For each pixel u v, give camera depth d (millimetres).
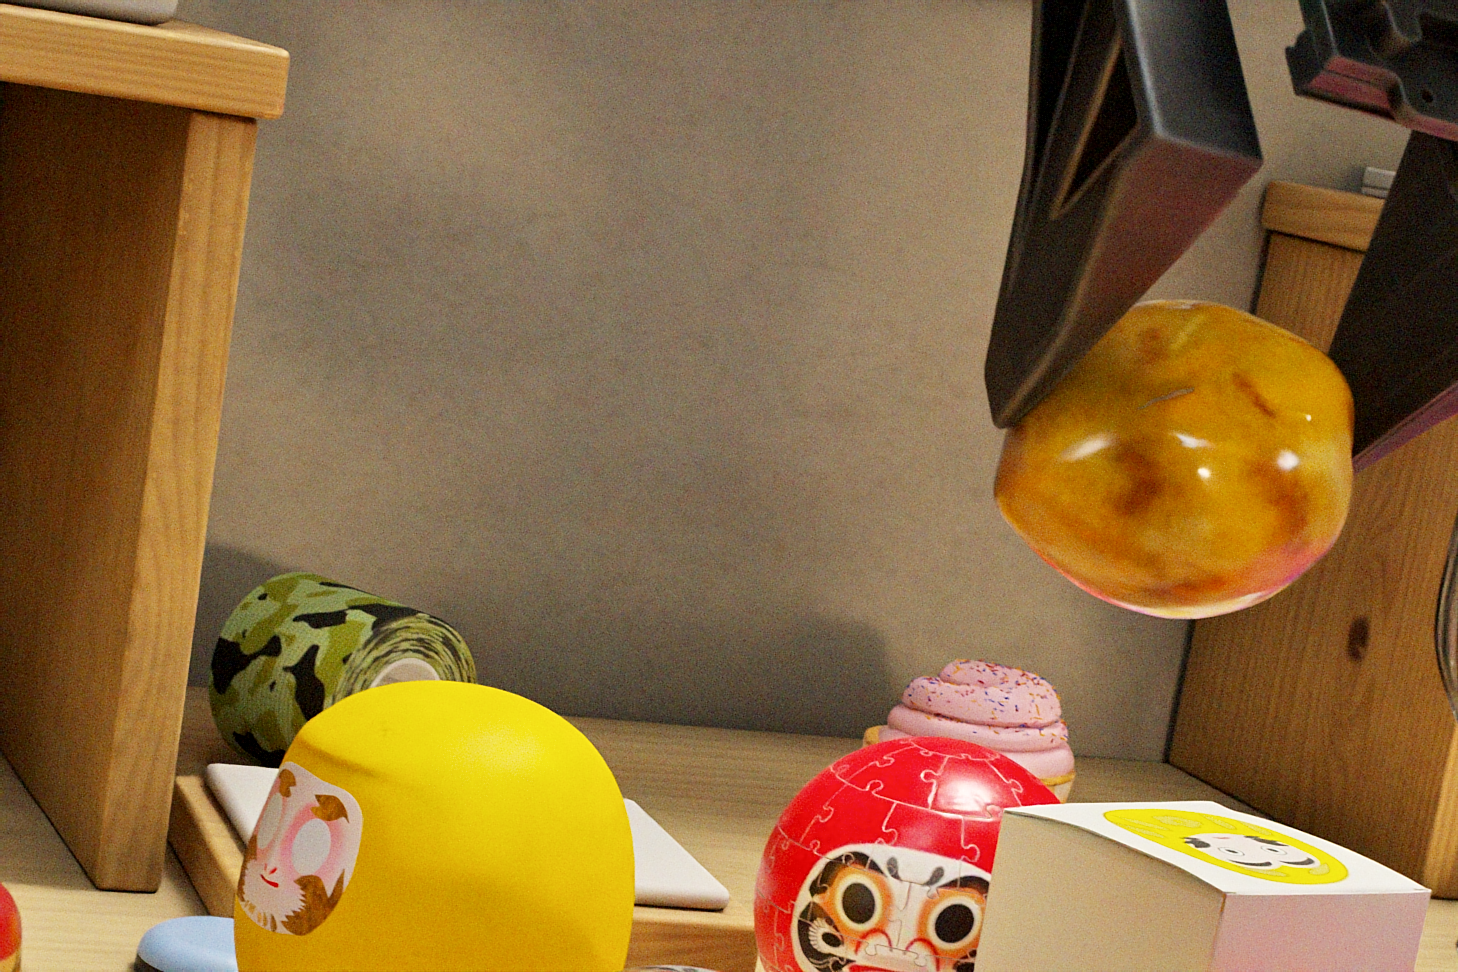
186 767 950
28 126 946
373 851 651
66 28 754
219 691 941
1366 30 515
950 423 1128
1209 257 1146
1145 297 1142
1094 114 540
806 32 1073
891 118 1091
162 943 751
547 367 1072
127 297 822
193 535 800
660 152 1066
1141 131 513
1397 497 1067
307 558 1060
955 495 1136
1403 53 513
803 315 1099
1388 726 1064
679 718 1121
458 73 1036
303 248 1033
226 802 837
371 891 650
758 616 1122
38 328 917
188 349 788
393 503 1066
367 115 1029
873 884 720
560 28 1044
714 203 1077
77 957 762
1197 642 1172
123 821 813
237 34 1009
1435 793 1039
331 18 1018
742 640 1122
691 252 1079
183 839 847
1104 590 584
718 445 1100
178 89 766
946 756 737
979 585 1148
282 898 663
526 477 1079
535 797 657
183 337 787
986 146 1106
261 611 938
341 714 671
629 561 1100
